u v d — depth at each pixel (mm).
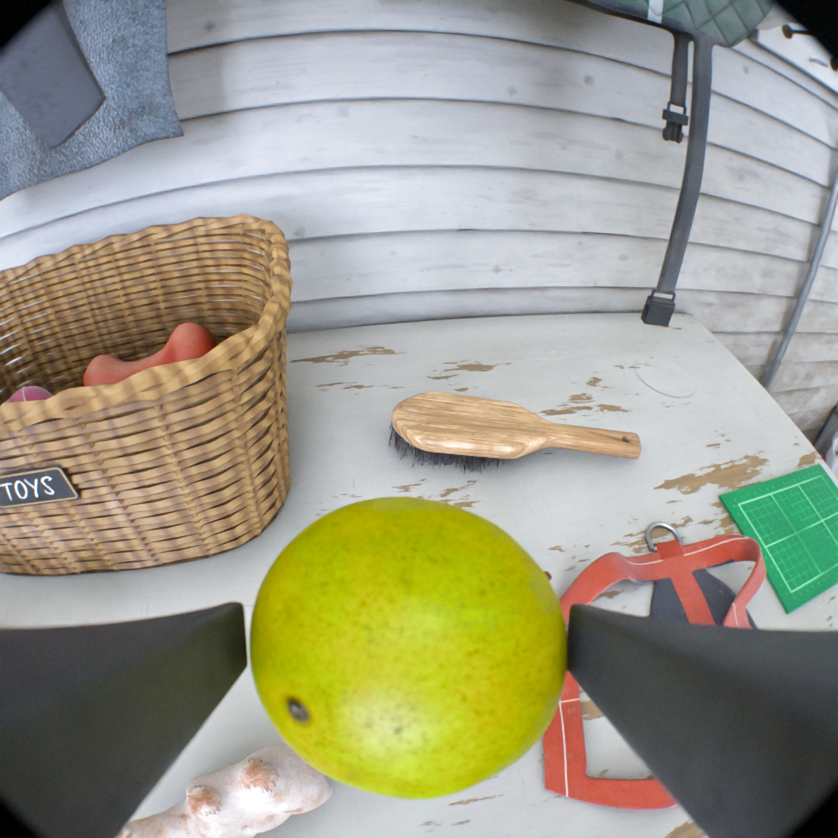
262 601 92
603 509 384
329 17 338
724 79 413
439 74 400
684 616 305
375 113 421
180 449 258
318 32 353
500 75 408
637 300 634
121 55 229
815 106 431
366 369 510
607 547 357
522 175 494
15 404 198
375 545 86
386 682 72
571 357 541
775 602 308
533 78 413
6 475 222
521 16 361
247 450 295
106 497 263
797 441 451
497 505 386
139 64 243
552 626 85
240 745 239
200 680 72
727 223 566
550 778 227
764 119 455
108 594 305
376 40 368
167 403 235
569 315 612
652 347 569
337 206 480
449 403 424
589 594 302
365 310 572
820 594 306
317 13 333
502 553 89
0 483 225
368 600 78
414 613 76
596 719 257
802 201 548
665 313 487
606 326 598
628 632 73
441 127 441
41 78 61
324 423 449
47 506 252
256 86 374
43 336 397
